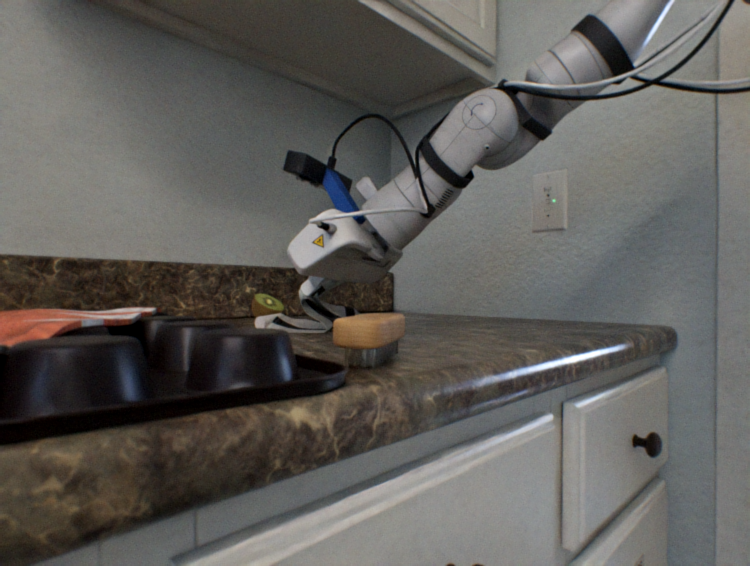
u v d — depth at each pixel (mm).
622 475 564
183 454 181
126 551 189
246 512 227
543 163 898
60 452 159
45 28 667
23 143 649
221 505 218
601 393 531
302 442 220
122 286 723
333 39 844
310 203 1004
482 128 492
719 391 691
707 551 712
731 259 681
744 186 671
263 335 248
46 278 653
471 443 352
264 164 923
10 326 237
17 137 645
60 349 192
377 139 1149
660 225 758
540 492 408
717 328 693
